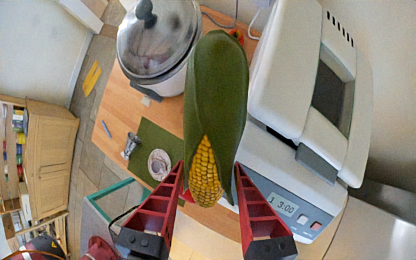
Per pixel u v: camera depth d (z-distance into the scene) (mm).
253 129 197
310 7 160
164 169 469
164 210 113
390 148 275
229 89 104
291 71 163
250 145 197
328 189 184
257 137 197
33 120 728
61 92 1350
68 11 949
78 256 1558
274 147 194
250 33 469
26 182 647
